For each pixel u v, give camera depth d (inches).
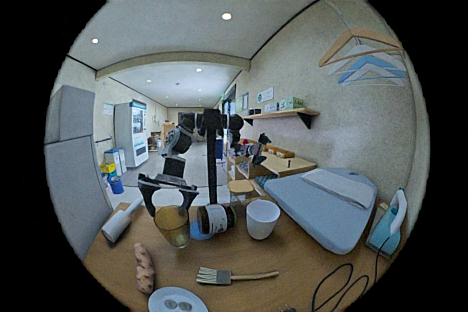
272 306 2.12
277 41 39.72
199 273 5.20
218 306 2.33
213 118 25.10
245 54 64.01
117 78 57.59
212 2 20.15
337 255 4.81
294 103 30.76
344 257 4.08
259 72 60.74
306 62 28.42
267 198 17.37
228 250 8.10
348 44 11.76
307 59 27.60
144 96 134.56
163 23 25.46
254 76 67.46
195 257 6.78
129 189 56.29
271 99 52.07
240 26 36.74
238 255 7.56
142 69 62.63
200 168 116.16
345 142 20.43
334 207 8.26
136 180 70.81
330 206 8.60
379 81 8.11
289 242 8.57
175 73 86.82
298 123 36.95
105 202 7.42
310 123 31.57
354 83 15.12
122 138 78.13
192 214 12.75
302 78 32.03
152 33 29.24
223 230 9.53
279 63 42.31
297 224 11.02
